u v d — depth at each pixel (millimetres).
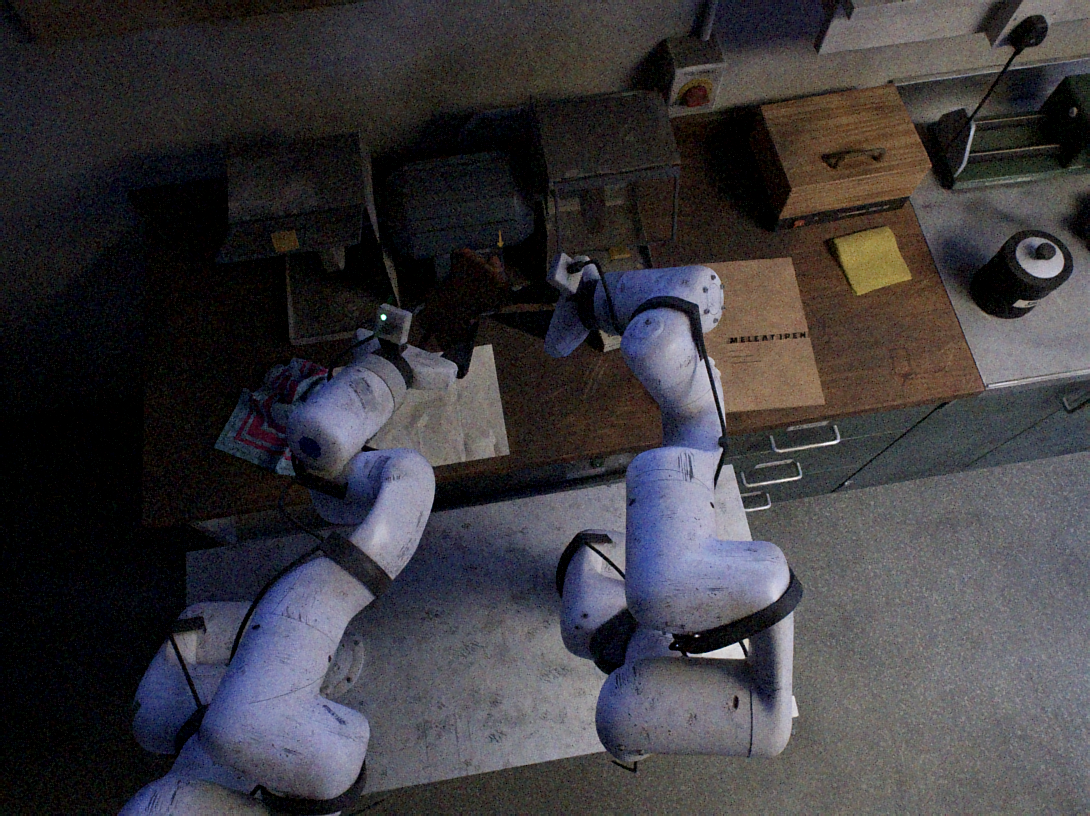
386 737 1222
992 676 2105
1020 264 1382
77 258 1672
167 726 872
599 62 1409
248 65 1292
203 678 897
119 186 1497
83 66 1242
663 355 828
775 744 707
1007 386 1432
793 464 1817
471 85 1410
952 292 1500
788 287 1500
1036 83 1632
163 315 1489
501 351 1459
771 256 1530
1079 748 2041
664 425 919
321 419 813
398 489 812
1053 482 2295
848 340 1465
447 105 1444
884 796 2002
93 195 1508
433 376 948
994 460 2129
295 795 708
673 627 709
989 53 1554
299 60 1299
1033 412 1743
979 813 1988
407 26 1273
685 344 838
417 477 835
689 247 1538
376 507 792
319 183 1203
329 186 1201
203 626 970
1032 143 1587
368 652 1267
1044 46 1561
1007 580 2195
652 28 1358
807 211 1495
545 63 1391
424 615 1288
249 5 1166
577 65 1407
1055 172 1564
